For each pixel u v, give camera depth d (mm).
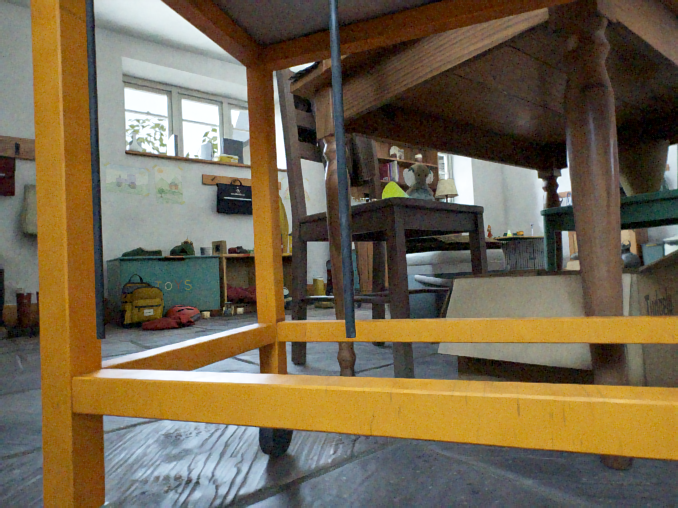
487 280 849
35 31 377
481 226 1347
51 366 363
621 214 1329
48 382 364
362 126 1134
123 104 3767
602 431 229
